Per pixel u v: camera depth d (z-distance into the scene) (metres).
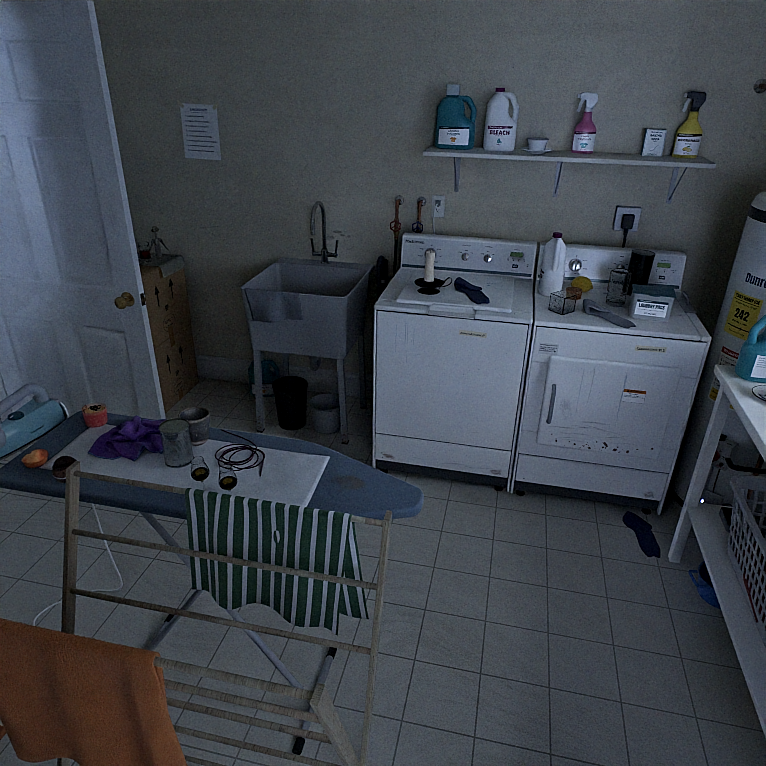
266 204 3.415
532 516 2.821
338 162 3.223
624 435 2.623
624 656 2.148
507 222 3.168
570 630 2.245
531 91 2.874
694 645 2.194
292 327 3.058
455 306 2.602
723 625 2.277
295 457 1.667
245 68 3.114
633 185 2.958
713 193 2.897
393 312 2.657
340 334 3.019
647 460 2.689
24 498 2.878
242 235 3.532
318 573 1.237
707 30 2.622
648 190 2.953
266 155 3.291
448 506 2.876
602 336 2.484
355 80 3.024
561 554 2.600
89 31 2.163
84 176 2.432
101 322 2.735
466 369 2.697
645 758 1.828
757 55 2.623
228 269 3.651
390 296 2.759
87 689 0.962
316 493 1.531
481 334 2.607
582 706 1.975
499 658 2.132
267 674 2.061
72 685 0.953
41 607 2.301
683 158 2.760
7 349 2.957
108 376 2.873
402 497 1.522
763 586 1.835
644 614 2.317
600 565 2.545
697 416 2.653
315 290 3.445
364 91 3.037
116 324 2.718
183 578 2.443
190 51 3.136
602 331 2.472
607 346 2.498
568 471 2.803
